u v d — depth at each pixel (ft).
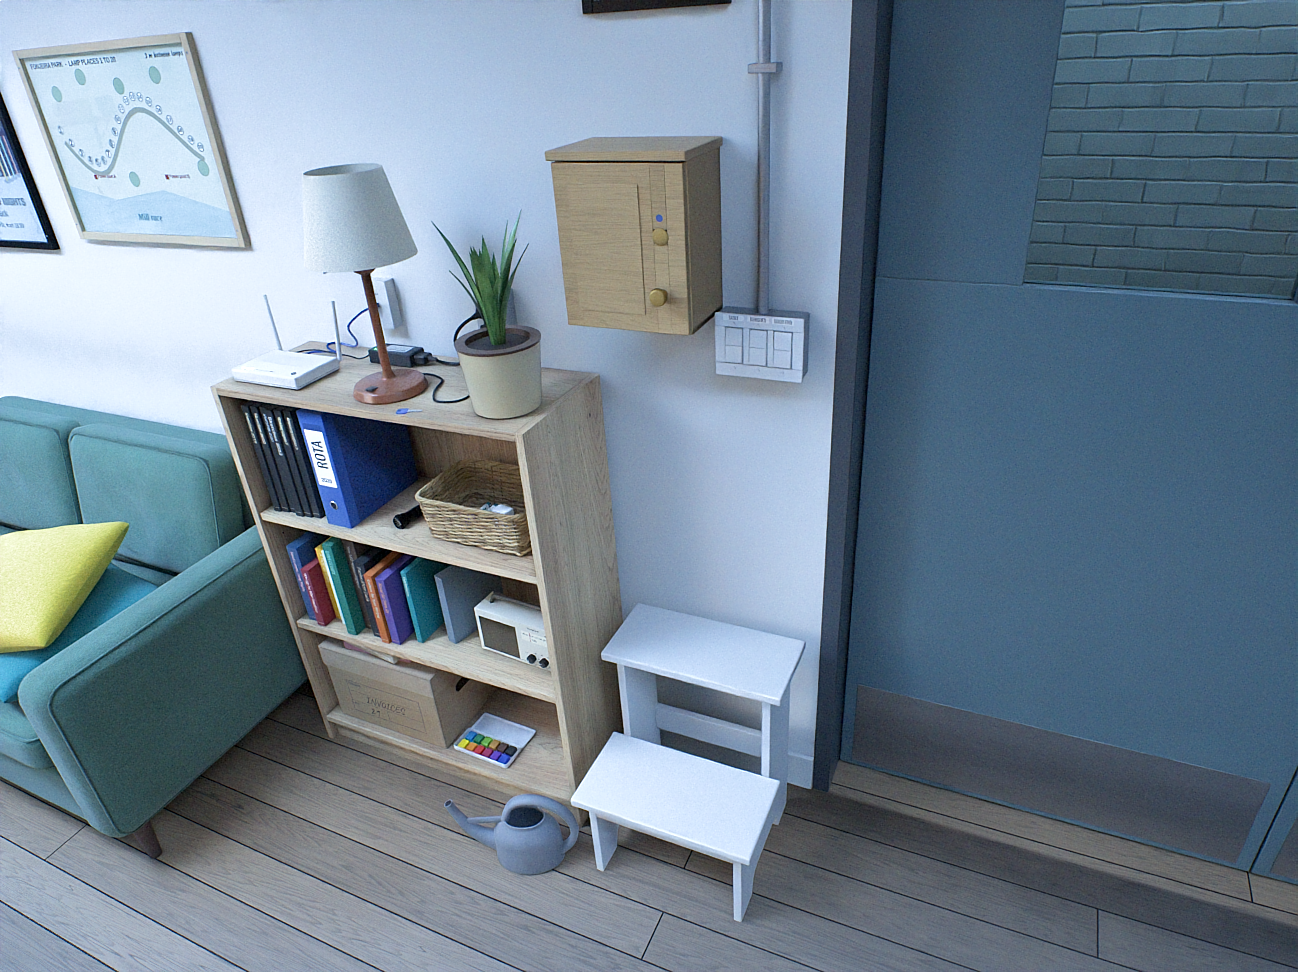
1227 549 4.845
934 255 4.764
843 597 5.831
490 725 7.181
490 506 6.179
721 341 5.043
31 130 6.976
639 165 4.338
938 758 6.486
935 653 6.043
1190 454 4.688
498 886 6.144
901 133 4.537
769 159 4.511
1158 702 5.488
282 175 6.067
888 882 5.982
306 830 6.679
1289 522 4.634
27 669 6.004
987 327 4.829
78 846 6.651
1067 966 5.368
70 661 5.620
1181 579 5.042
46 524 7.943
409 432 6.595
